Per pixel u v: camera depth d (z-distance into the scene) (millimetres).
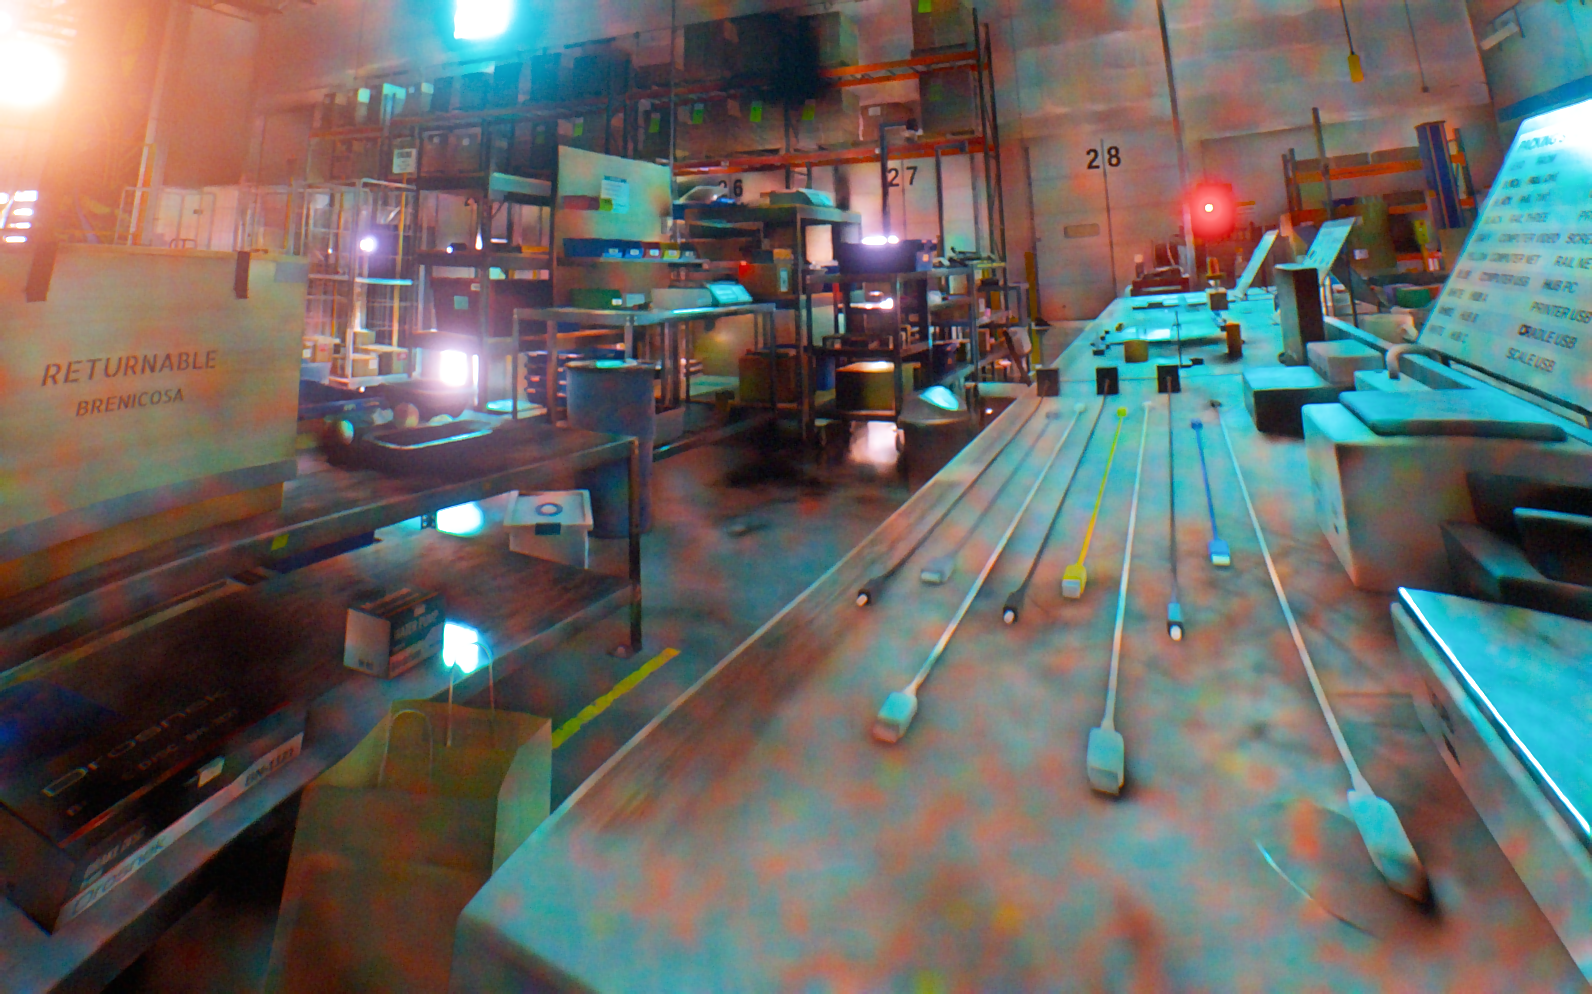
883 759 349
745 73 15727
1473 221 10439
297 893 1046
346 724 1347
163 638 1644
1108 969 248
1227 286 8288
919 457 3626
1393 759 339
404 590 1678
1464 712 299
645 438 3173
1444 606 356
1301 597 489
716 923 263
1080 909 267
